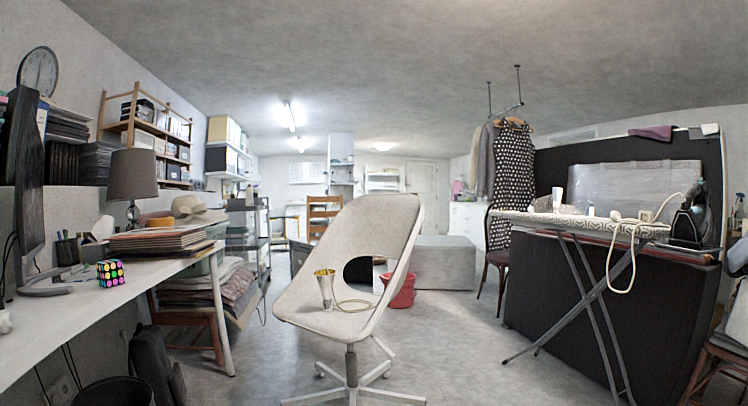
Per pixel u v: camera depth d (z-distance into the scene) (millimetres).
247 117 3396
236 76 2118
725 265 639
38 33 356
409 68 2261
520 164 2204
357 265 2117
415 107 3392
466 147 5954
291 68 2139
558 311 1557
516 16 1323
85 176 900
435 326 2170
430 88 2731
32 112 245
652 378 896
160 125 1523
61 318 291
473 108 3307
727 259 627
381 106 3363
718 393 811
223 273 1567
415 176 7681
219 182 3845
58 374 555
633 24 1021
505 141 2144
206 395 1188
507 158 2169
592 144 1754
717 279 766
